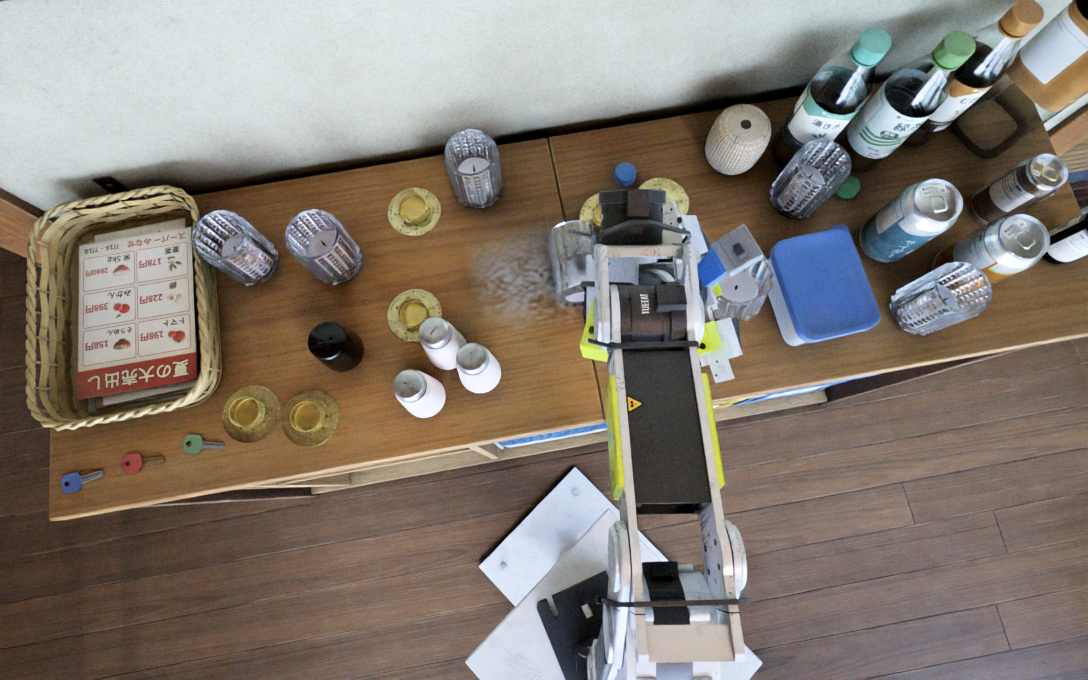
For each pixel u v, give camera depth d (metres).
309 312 0.835
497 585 1.590
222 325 0.832
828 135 0.787
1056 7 0.843
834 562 1.607
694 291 0.456
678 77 0.845
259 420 0.790
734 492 1.653
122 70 0.658
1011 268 0.719
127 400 0.794
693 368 0.432
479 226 0.863
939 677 1.538
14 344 1.775
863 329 0.743
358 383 0.810
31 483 1.678
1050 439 1.678
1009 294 0.831
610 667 0.495
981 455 1.669
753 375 0.807
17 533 1.646
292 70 0.702
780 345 0.817
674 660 0.344
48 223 0.894
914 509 1.637
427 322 0.716
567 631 0.745
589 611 0.750
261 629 1.582
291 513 1.651
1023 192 0.766
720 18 0.745
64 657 1.571
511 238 0.858
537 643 0.752
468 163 0.832
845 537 1.625
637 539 0.372
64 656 1.571
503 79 0.784
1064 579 1.591
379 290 0.842
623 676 0.412
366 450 0.789
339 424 0.797
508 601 1.592
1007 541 1.615
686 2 0.708
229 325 0.832
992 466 1.662
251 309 0.837
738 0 0.720
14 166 0.779
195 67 0.672
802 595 1.588
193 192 0.908
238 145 0.819
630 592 0.372
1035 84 0.753
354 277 0.847
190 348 0.804
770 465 1.669
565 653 0.739
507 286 0.841
